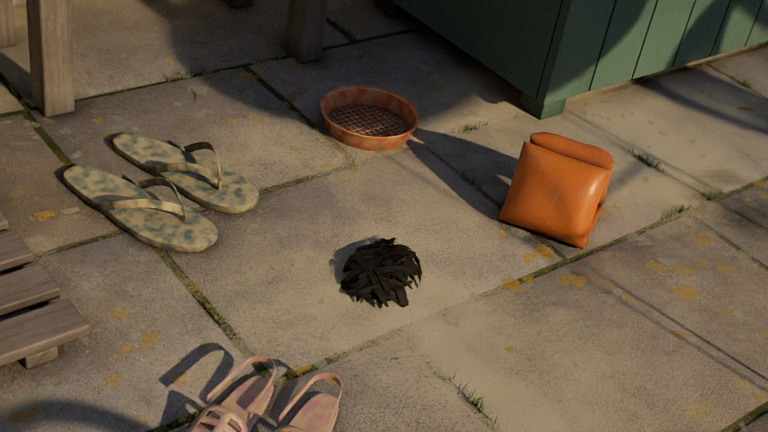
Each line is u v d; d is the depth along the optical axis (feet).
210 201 4.942
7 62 5.765
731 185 5.907
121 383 3.994
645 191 5.709
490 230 5.187
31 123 5.347
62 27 5.143
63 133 5.292
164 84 5.836
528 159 5.129
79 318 4.074
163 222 4.747
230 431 3.748
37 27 5.106
